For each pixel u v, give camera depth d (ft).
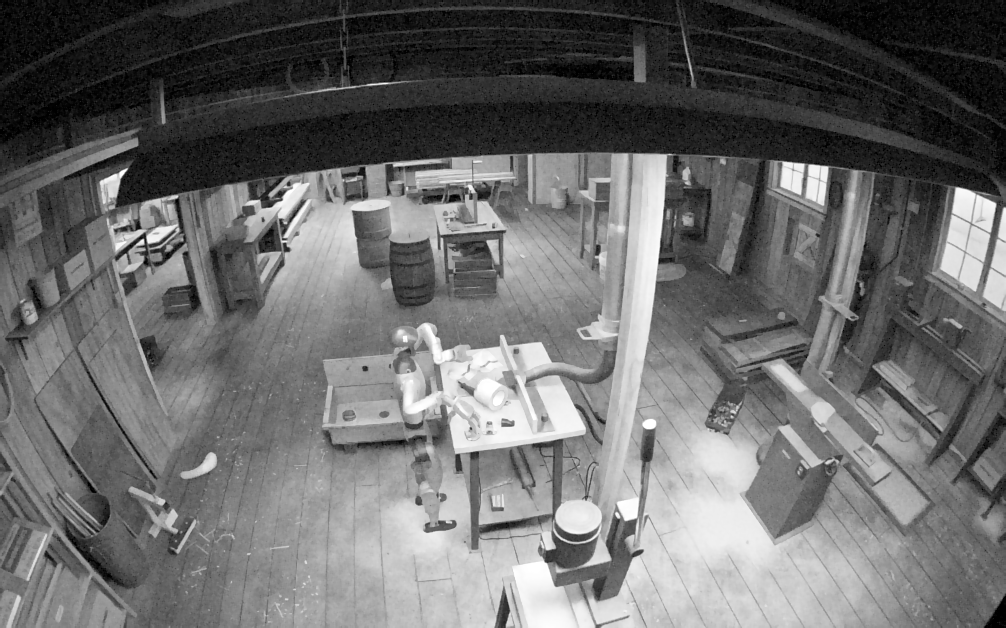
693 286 18.467
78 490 6.244
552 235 24.135
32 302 5.396
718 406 11.664
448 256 20.210
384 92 2.018
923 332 8.690
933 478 7.266
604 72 32.192
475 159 32.957
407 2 3.595
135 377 9.374
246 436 10.939
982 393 7.072
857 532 6.854
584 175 29.138
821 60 4.337
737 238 18.856
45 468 5.343
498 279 19.475
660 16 3.953
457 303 17.653
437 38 7.271
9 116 2.876
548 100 2.156
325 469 10.126
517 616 4.719
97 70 3.100
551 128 1.977
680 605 6.566
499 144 1.922
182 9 1.680
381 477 9.997
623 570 4.470
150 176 1.715
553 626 4.410
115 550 5.678
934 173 2.483
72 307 7.313
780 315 12.945
